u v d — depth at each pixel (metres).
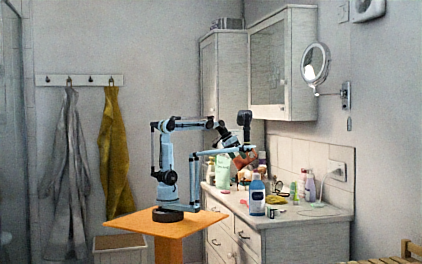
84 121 2.957
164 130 1.973
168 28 3.067
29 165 2.875
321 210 1.936
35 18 2.843
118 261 2.629
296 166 2.381
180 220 1.986
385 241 1.654
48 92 2.888
